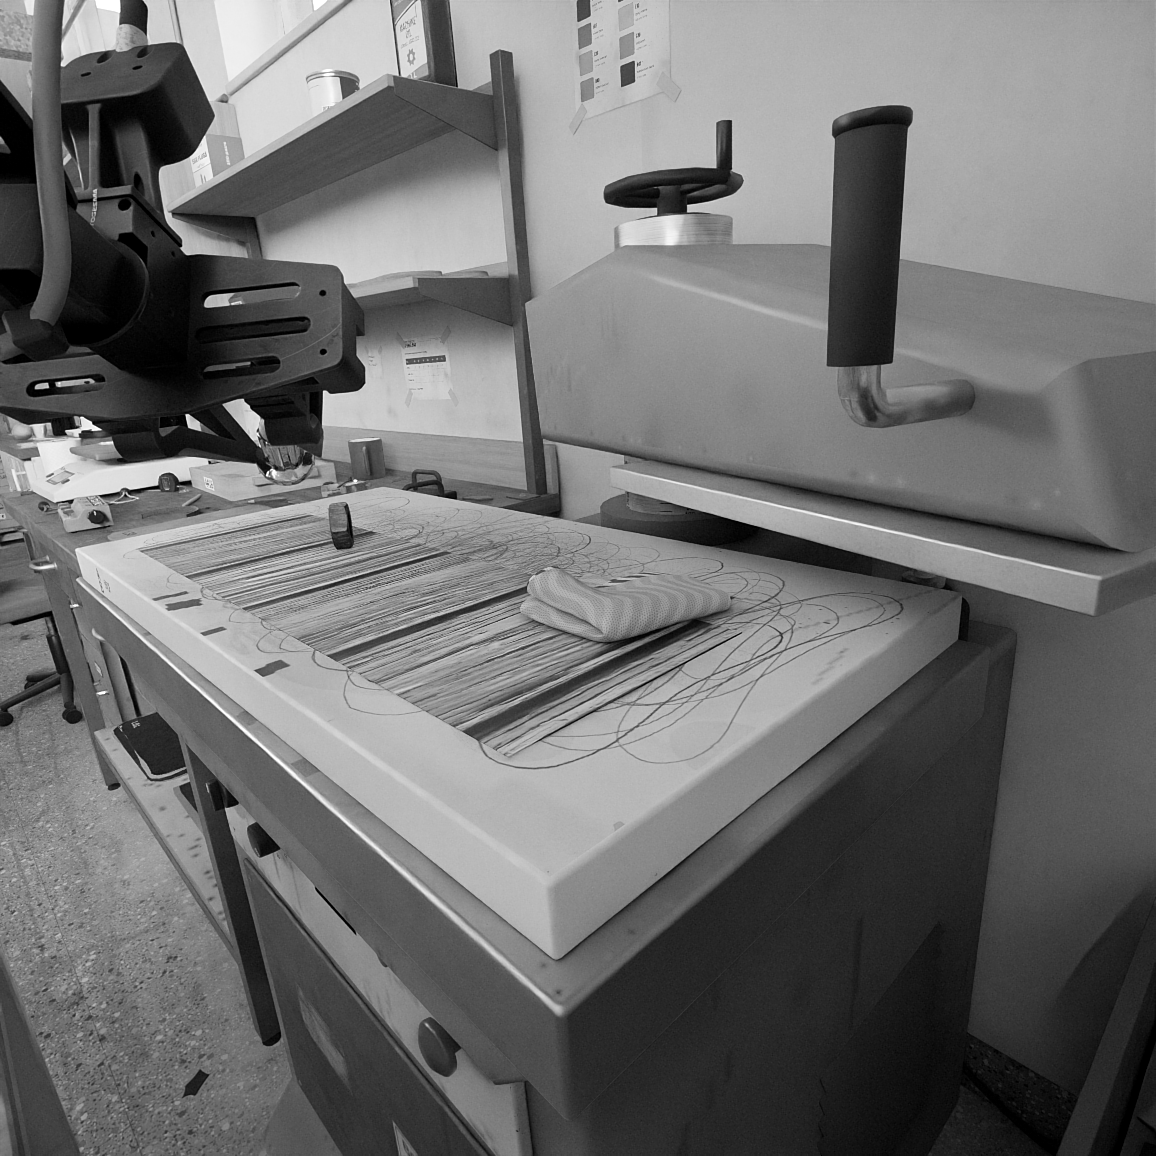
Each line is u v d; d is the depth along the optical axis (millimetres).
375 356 1959
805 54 968
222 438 369
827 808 407
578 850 305
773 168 1039
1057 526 410
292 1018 999
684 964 333
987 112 840
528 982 293
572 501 1533
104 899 1739
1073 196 803
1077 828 969
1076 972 1019
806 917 633
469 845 328
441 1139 660
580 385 847
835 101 956
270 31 2218
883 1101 861
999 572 404
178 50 280
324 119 1338
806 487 575
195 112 287
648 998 318
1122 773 913
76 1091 1279
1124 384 405
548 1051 292
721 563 664
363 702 447
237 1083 1274
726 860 352
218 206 1999
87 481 1795
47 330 214
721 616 542
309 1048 968
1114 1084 622
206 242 2191
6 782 2270
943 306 519
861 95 932
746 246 796
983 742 895
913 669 514
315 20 1738
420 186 1634
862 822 445
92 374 286
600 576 610
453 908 333
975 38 831
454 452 1737
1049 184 816
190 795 1759
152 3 2417
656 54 1126
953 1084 1111
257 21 2190
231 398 280
